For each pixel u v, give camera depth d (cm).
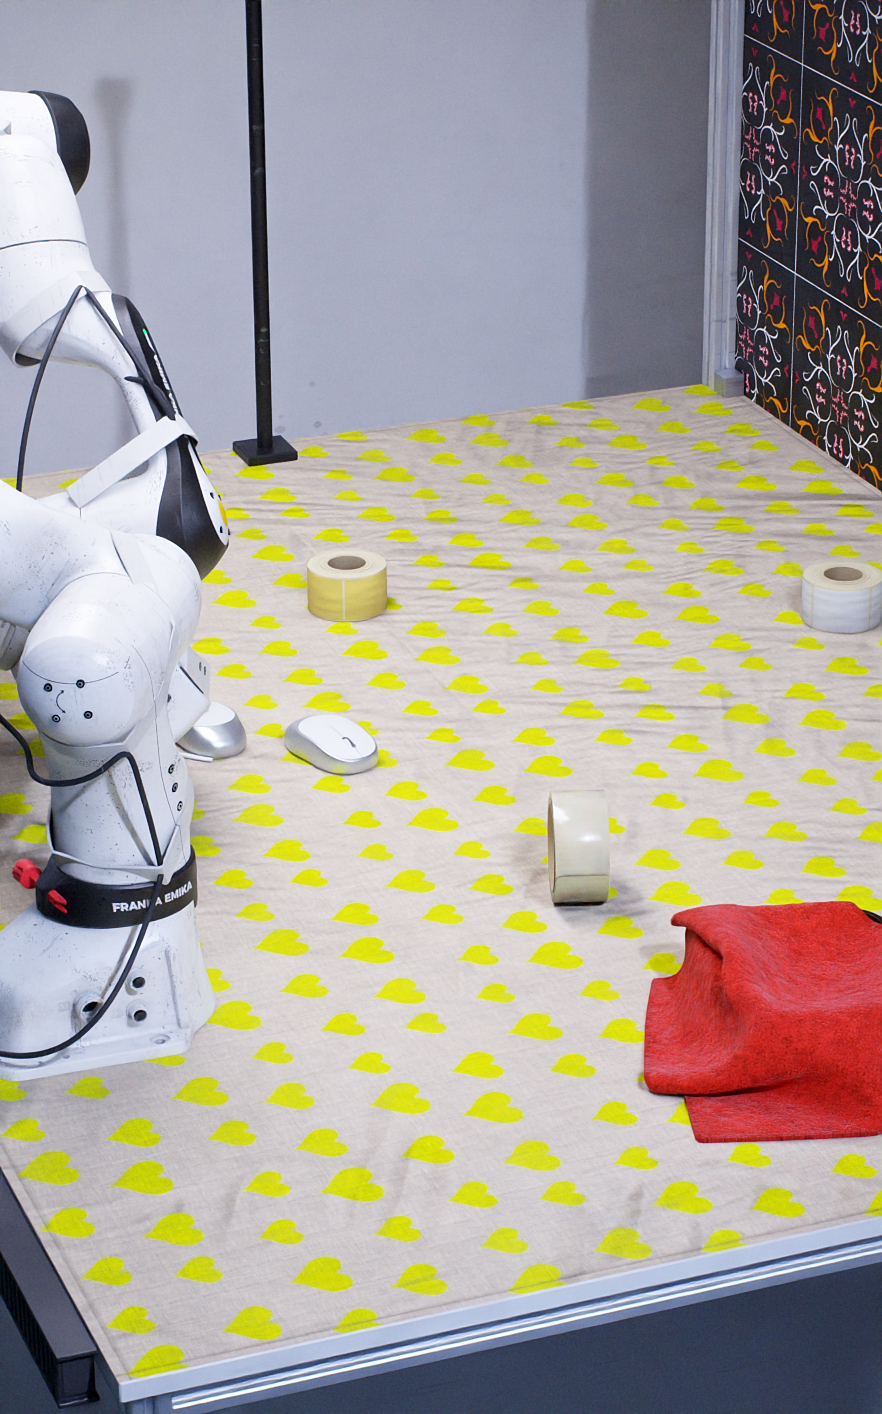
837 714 363.0
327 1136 290.3
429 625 384.2
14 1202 282.3
